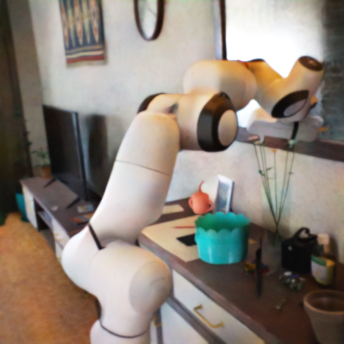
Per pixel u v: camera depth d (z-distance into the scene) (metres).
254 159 2.001
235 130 0.952
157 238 1.933
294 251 1.542
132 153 0.885
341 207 1.603
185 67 2.410
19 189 5.392
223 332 1.493
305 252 1.526
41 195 4.091
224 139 0.935
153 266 0.823
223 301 1.430
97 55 3.544
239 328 1.399
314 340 1.197
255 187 2.027
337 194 1.610
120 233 0.926
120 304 0.827
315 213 1.721
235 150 2.119
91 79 3.847
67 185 3.981
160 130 0.891
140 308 0.816
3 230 4.889
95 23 3.467
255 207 2.052
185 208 2.307
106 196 0.903
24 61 5.474
